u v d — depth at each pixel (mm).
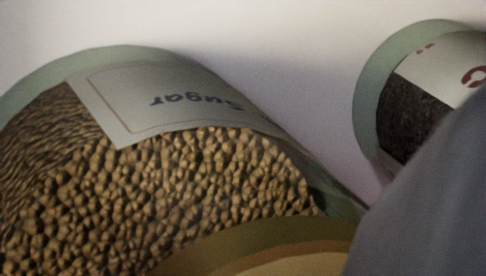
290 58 303
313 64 306
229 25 295
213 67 295
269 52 300
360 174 319
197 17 291
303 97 307
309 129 310
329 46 307
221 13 293
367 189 321
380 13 310
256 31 298
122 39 285
